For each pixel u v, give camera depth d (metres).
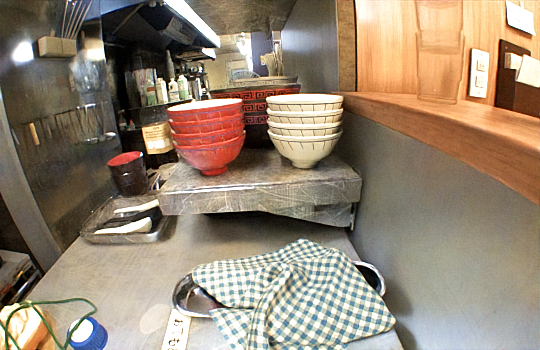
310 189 0.337
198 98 3.265
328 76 0.470
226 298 0.279
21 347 0.148
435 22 0.356
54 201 1.080
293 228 0.440
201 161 0.333
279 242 0.404
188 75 5.323
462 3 0.329
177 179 0.367
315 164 0.375
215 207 0.343
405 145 0.225
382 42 0.381
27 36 0.735
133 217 0.471
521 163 0.079
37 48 0.847
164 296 0.295
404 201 0.235
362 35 0.376
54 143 1.094
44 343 0.185
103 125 1.600
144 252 0.386
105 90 1.624
